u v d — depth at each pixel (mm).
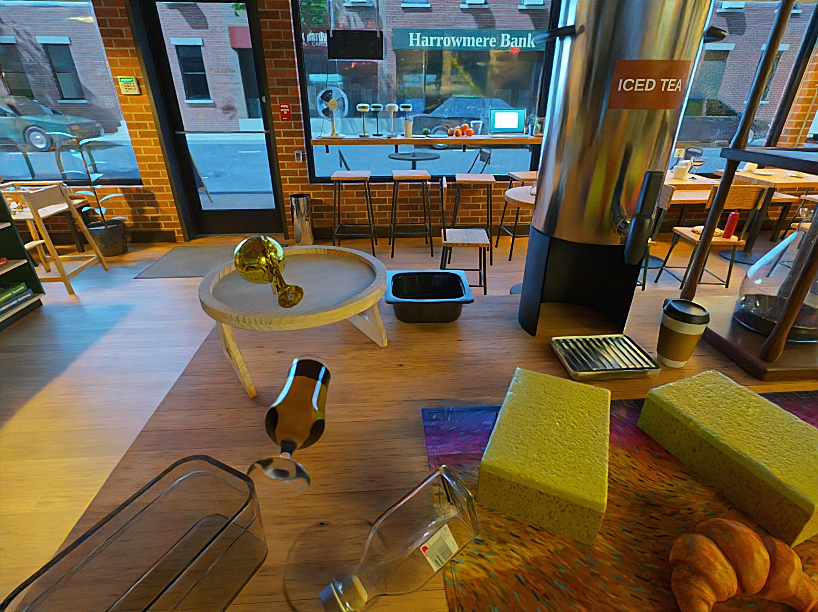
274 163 3898
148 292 3103
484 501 463
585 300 900
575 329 819
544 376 572
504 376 682
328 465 517
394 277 909
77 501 1509
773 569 365
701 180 3229
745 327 768
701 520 450
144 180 3887
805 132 4114
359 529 441
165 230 4111
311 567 405
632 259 610
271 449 540
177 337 2529
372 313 761
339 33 3482
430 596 382
